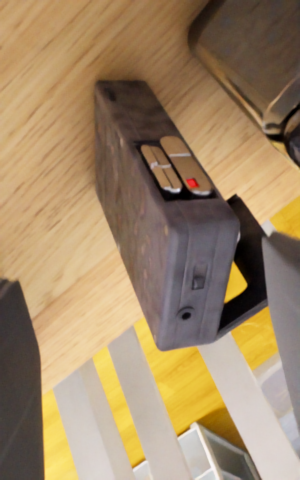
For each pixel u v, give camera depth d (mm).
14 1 197
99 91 219
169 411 1775
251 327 1601
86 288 305
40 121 230
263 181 293
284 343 68
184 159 181
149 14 215
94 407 490
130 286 316
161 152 184
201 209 164
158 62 229
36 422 69
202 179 173
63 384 510
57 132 236
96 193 259
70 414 493
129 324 338
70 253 285
